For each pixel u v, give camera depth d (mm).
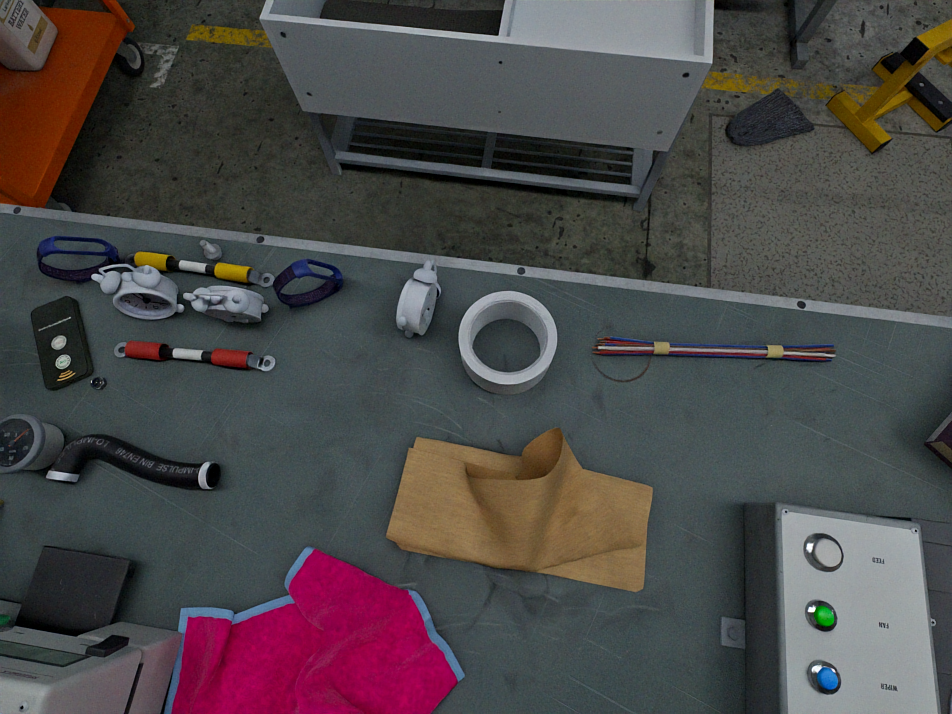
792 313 543
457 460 488
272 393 530
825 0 1606
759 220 1589
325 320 554
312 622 431
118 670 377
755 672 426
